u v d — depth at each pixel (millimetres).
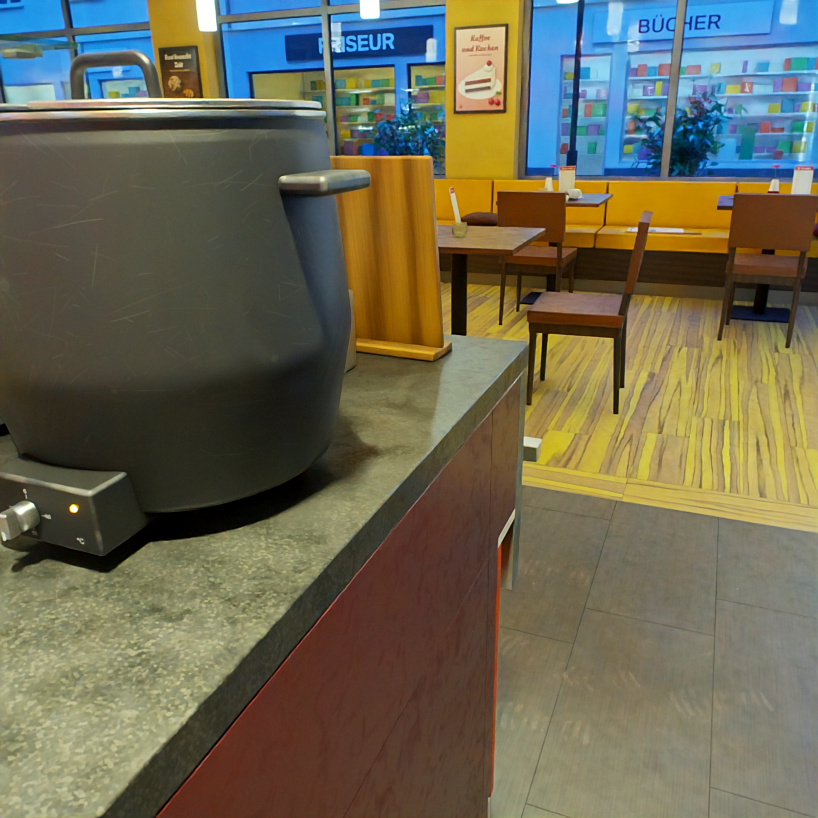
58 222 490
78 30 7448
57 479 553
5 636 494
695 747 1552
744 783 1466
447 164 6316
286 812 556
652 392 3576
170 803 417
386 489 682
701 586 2086
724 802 1426
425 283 1022
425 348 1060
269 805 529
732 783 1467
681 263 5354
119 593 537
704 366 3936
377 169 973
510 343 1125
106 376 519
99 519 543
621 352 3575
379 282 1055
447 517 849
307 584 544
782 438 3036
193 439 558
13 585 549
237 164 513
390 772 772
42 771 389
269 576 554
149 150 483
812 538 2312
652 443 3012
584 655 1826
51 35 7593
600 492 2624
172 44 6921
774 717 1626
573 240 5567
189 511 650
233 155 510
